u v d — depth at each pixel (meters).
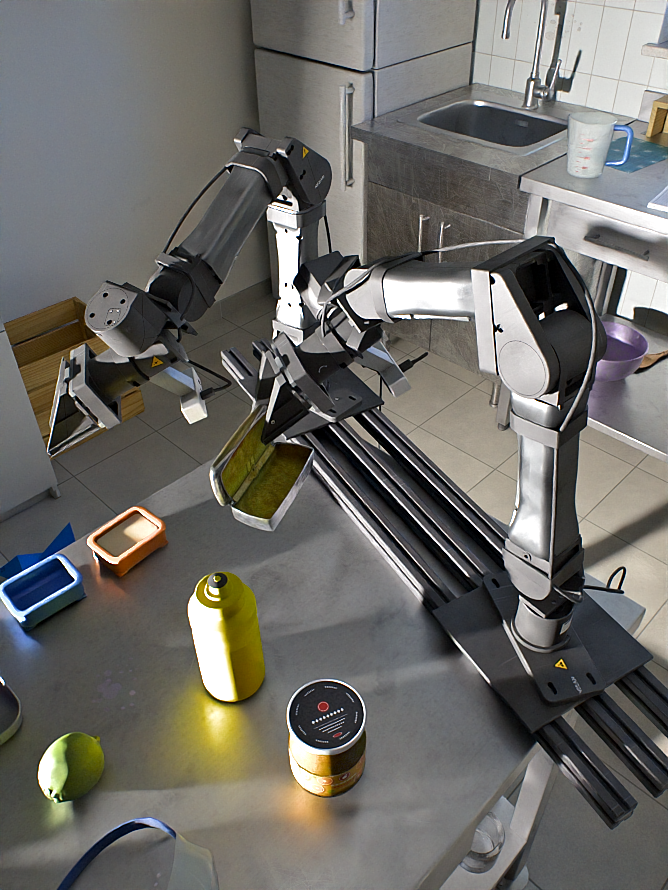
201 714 0.879
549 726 0.829
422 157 2.302
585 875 1.554
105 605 1.002
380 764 0.830
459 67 2.725
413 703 0.886
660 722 0.850
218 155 2.913
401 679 0.910
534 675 0.859
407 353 3.052
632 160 2.170
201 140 2.828
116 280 2.833
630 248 1.979
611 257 2.029
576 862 1.573
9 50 2.216
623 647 0.898
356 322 0.893
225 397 2.839
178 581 1.031
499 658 0.889
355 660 0.932
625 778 1.707
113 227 2.724
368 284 0.852
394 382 0.965
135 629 0.971
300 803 0.798
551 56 2.571
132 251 2.827
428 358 3.022
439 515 1.121
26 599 1.000
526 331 0.666
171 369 0.970
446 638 0.955
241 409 2.781
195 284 0.932
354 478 1.185
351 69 2.460
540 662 0.872
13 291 2.559
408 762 0.831
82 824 0.785
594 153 2.218
